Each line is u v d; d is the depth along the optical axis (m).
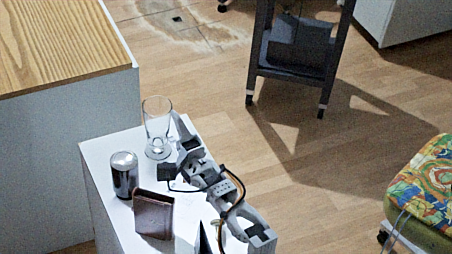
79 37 1.832
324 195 2.481
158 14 3.224
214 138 2.679
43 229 2.204
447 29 3.009
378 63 2.966
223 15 3.211
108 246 1.627
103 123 1.906
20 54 1.787
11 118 1.761
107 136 1.572
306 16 3.198
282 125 2.722
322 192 2.490
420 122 2.722
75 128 1.880
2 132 1.789
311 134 2.686
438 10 2.878
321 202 2.459
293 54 2.583
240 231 1.065
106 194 1.458
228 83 2.893
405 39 2.952
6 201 2.022
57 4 1.933
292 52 2.470
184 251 1.357
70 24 1.870
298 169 2.566
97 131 1.924
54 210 2.145
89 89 1.782
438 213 1.781
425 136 2.671
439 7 2.864
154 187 1.469
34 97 1.733
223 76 2.923
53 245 2.299
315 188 2.503
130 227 1.399
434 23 2.939
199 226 1.287
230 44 3.067
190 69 2.956
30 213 2.111
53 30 1.853
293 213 2.428
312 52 2.547
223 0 3.168
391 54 3.005
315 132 2.693
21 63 1.762
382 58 2.988
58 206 2.136
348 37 3.089
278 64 2.628
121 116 1.911
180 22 3.181
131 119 1.937
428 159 1.913
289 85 2.879
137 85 1.836
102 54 1.783
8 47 1.807
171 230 1.345
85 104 1.820
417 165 1.903
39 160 1.931
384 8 2.823
